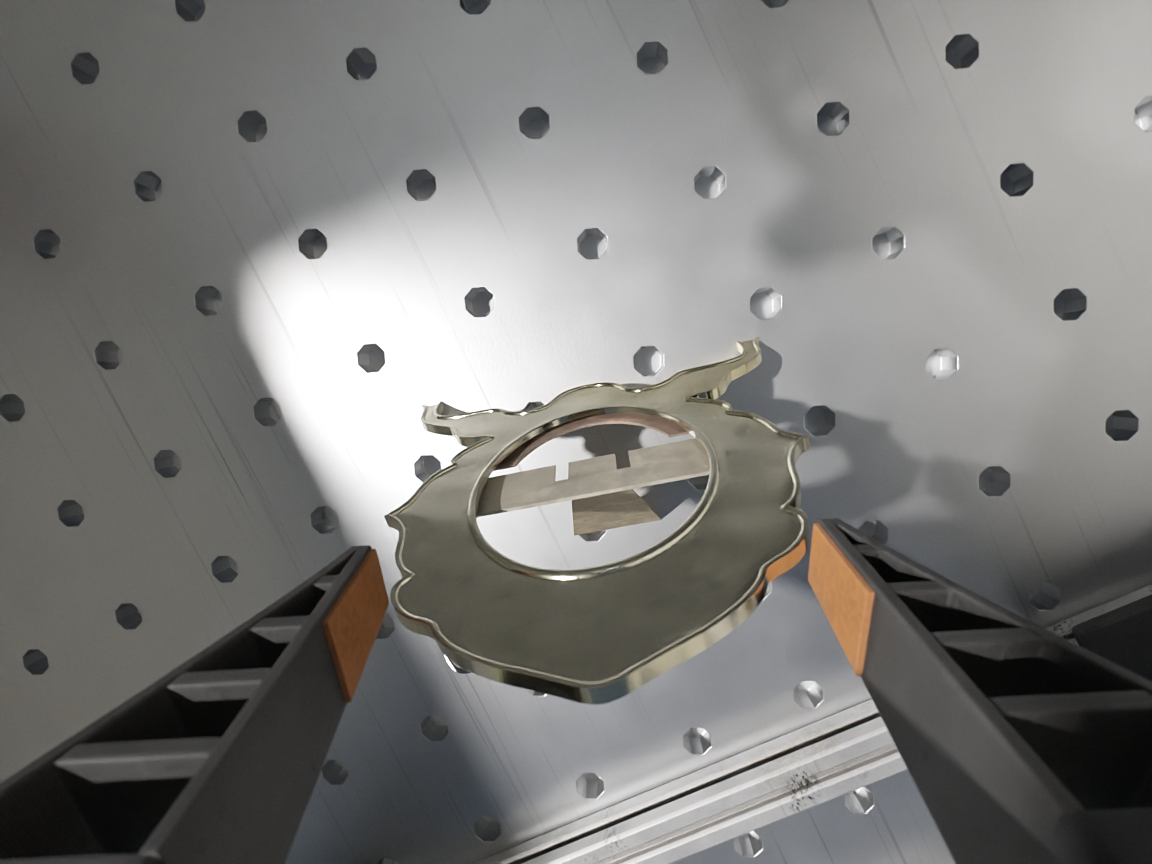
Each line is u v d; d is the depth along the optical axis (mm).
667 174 238
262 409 265
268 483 261
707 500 139
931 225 234
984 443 241
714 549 123
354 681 107
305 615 108
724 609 107
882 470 244
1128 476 239
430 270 247
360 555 118
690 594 112
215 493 263
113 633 273
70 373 262
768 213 237
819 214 236
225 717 88
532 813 269
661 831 244
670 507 251
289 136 245
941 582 96
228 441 260
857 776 237
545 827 270
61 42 247
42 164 253
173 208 251
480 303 259
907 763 89
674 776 263
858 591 100
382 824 274
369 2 238
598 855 247
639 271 242
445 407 253
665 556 124
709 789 247
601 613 112
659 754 263
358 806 274
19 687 279
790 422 245
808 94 232
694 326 243
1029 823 63
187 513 265
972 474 242
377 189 245
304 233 250
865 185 234
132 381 260
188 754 73
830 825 261
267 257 251
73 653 275
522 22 235
